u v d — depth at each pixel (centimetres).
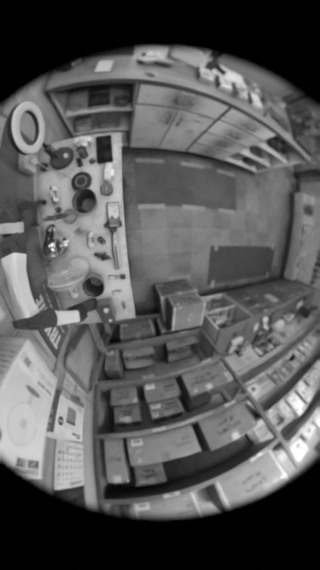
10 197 25.9
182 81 24.7
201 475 31.9
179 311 126.7
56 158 37.0
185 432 56.0
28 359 14.3
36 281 45.5
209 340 127.9
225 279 197.4
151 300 179.9
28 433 6.9
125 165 110.0
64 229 53.3
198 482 23.6
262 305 152.5
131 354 125.6
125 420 67.9
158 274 167.9
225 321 173.8
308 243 176.9
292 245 195.6
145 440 51.8
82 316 58.8
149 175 119.8
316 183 118.8
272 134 49.0
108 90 33.2
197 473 37.2
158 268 164.9
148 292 174.3
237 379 83.4
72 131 55.0
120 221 56.8
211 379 93.7
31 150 20.1
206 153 103.9
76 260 58.6
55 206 47.8
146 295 175.2
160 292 151.3
